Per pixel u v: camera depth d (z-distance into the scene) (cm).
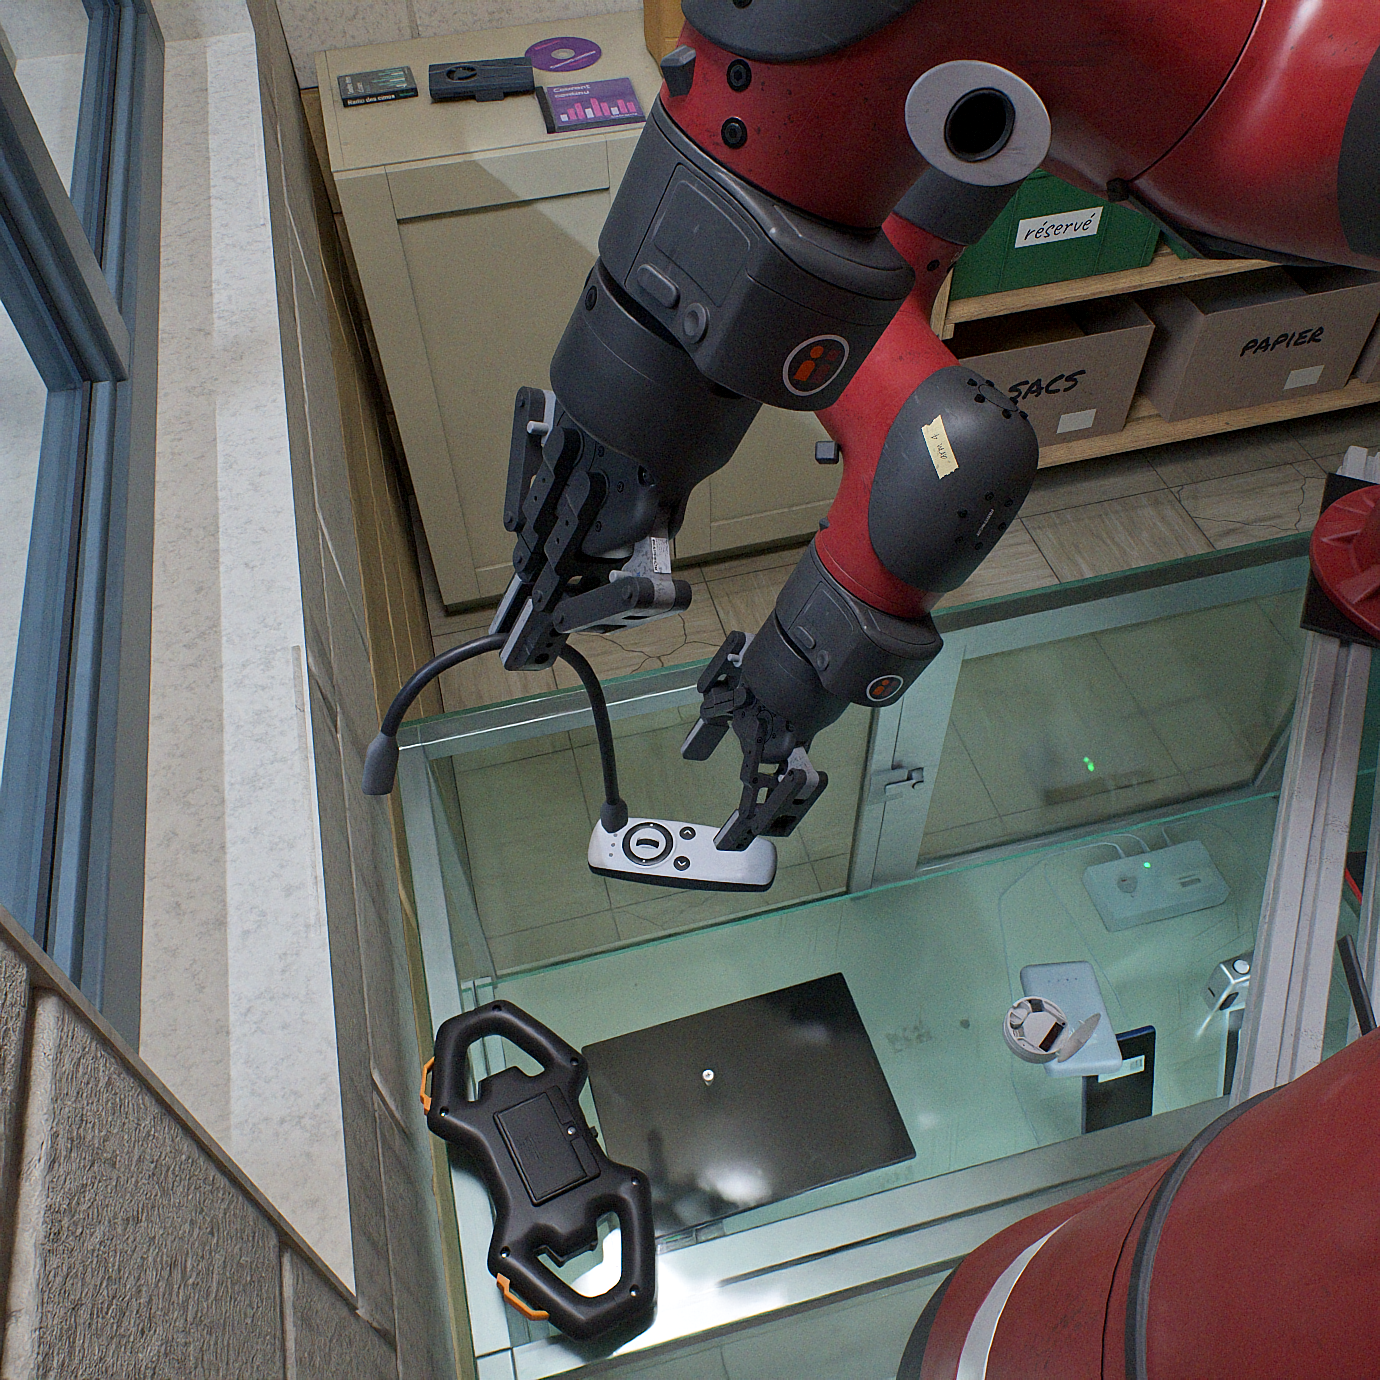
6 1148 26.2
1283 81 35.2
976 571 243.4
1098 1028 104.5
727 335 37.4
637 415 42.0
